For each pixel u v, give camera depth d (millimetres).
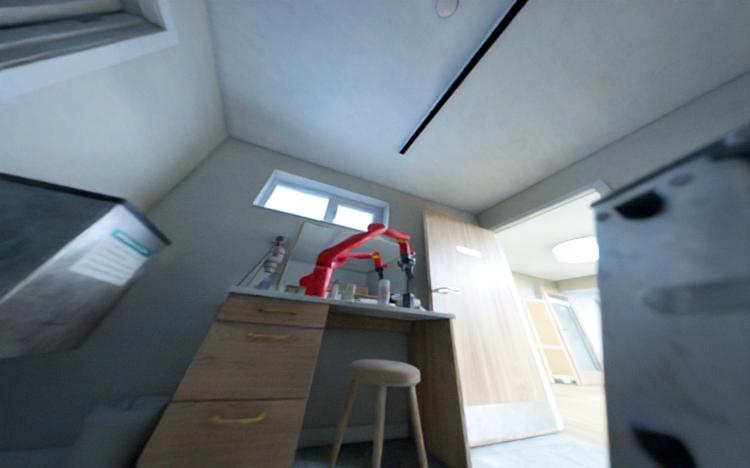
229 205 1489
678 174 171
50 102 677
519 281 4549
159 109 1072
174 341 1001
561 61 1217
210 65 1298
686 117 1350
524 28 1101
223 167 1645
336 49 1235
